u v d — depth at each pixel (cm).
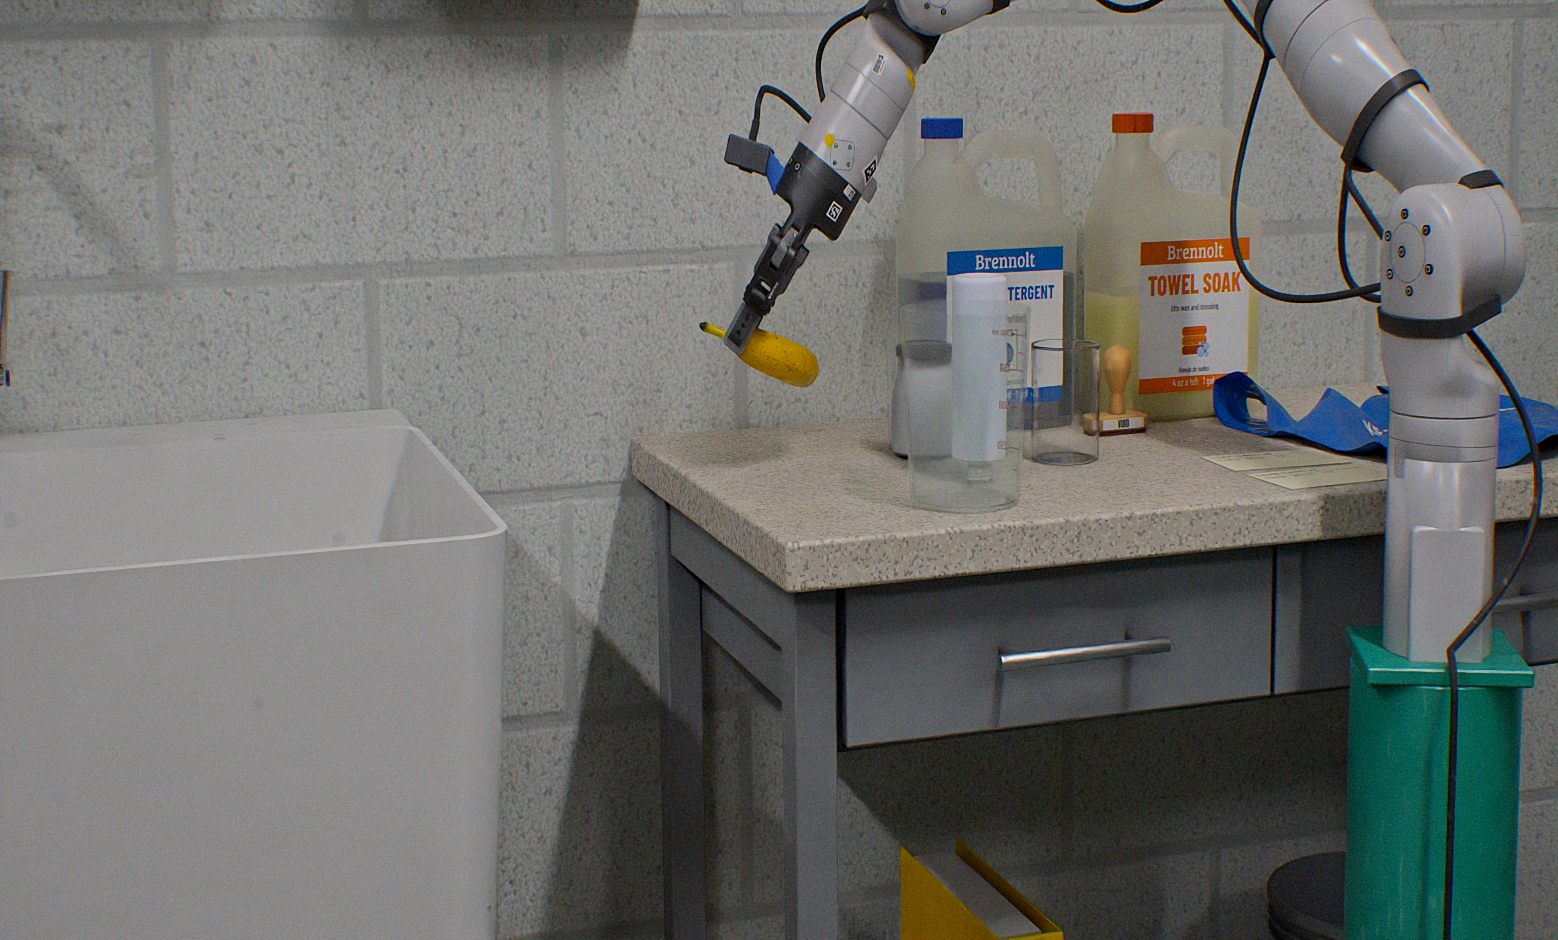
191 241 214.2
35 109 208.1
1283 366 255.7
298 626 158.5
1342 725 264.6
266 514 207.7
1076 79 242.6
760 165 203.8
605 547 231.8
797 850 187.4
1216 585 196.9
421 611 161.3
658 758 236.7
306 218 217.5
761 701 239.8
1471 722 180.7
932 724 189.5
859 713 187.2
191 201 213.8
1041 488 199.8
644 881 238.0
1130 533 189.5
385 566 159.8
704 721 237.9
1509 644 187.8
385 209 219.9
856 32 233.6
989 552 185.3
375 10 217.1
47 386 211.6
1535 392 267.5
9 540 200.5
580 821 234.8
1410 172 188.7
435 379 223.7
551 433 228.3
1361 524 197.0
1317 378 257.4
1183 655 196.8
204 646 156.6
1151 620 195.2
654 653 235.1
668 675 228.4
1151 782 257.0
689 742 230.0
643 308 229.8
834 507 193.0
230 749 158.5
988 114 239.7
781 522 187.2
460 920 166.5
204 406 216.6
